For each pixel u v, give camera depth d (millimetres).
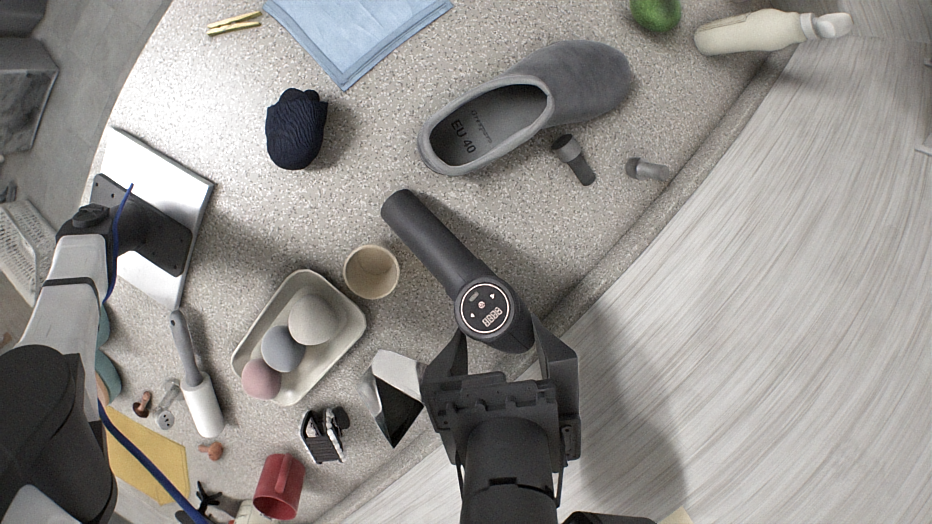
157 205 314
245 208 355
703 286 308
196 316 398
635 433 280
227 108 301
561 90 283
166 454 500
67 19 488
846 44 194
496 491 163
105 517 91
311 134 294
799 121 266
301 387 455
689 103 369
